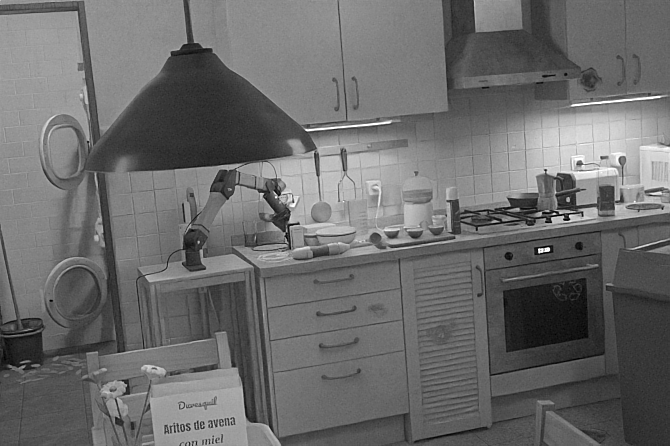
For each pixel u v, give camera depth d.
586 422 4.169
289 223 4.076
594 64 4.382
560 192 4.465
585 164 4.723
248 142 1.220
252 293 3.779
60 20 5.876
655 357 3.682
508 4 4.291
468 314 4.073
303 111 3.987
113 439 4.420
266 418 3.865
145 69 4.094
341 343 3.906
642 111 4.877
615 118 4.833
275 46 3.915
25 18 5.813
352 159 4.430
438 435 4.100
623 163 4.804
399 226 4.473
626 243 4.267
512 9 4.300
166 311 4.254
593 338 4.276
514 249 4.094
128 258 4.172
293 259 3.849
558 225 4.154
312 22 3.950
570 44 4.331
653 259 3.631
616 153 4.820
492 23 4.279
